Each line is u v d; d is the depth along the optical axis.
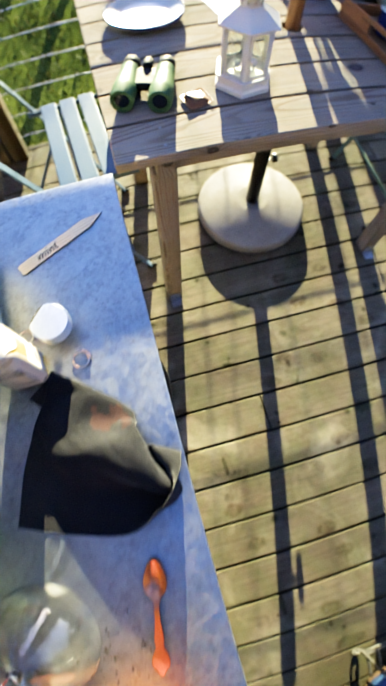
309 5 0.785
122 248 0.441
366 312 1.305
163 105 0.642
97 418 0.369
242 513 1.113
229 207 1.377
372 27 0.751
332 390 1.223
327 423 1.190
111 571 0.335
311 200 1.459
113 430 0.357
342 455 1.158
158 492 0.335
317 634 0.995
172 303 1.327
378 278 1.347
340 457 1.156
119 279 0.429
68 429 0.363
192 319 1.310
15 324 0.414
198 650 0.311
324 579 1.047
